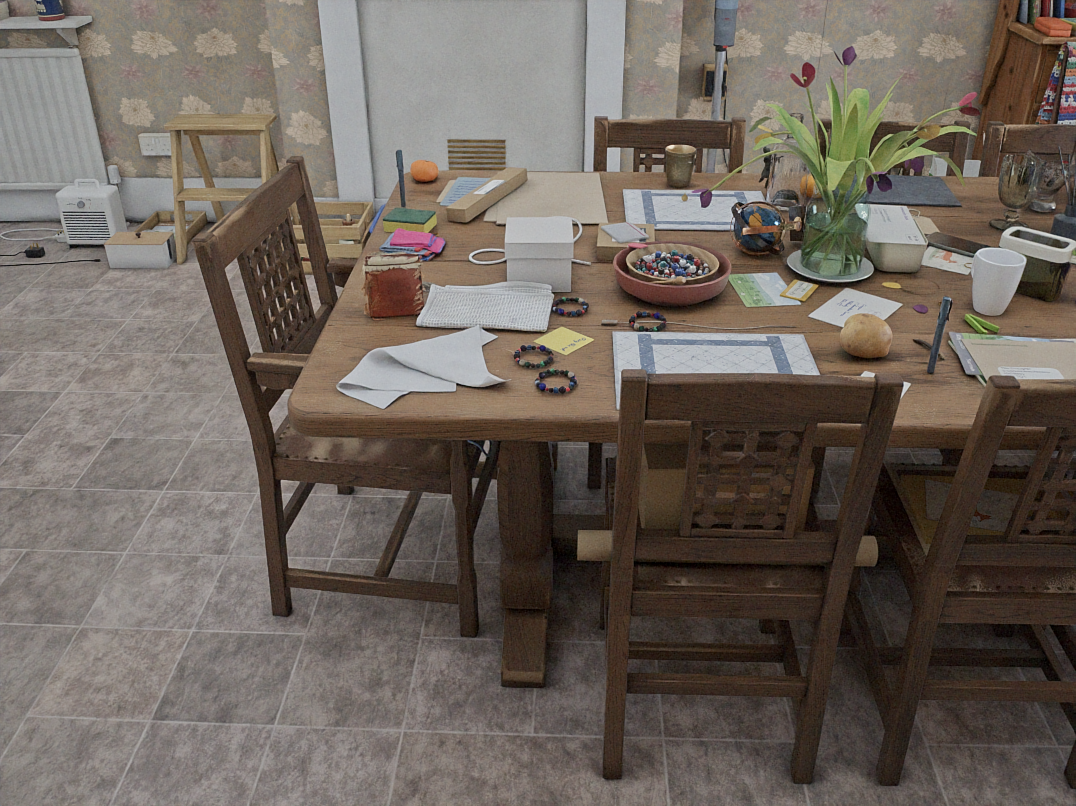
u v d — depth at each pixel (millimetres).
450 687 2011
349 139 3829
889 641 2115
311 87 3778
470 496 1951
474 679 2030
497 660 2076
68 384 3093
